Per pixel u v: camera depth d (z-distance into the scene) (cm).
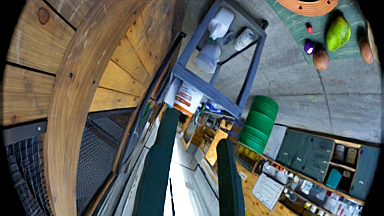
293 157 171.3
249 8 71.7
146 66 104.2
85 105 35.2
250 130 185.3
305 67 77.5
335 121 80.1
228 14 67.8
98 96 46.4
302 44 26.8
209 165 562.8
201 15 109.5
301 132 176.6
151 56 102.9
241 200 7.2
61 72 17.1
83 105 33.7
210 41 72.7
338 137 86.3
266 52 103.7
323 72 60.7
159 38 95.6
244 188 309.2
